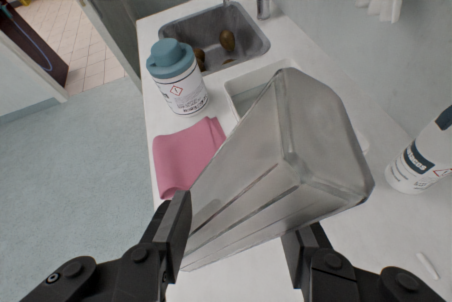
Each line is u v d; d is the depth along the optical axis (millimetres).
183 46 513
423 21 359
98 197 1576
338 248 379
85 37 3064
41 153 1946
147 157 1688
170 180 471
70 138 1979
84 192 1624
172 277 84
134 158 1708
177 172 496
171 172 487
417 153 330
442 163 306
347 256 370
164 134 601
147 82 746
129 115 1993
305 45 690
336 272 65
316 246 75
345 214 405
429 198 393
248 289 372
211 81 684
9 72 1942
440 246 353
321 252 71
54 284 62
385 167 437
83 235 1438
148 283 62
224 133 555
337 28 564
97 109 2131
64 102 2304
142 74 778
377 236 377
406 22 386
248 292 369
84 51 2842
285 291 360
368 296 63
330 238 389
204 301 375
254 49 841
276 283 369
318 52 660
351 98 545
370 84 521
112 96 2198
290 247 88
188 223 108
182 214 96
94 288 66
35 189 1733
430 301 57
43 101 2234
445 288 325
